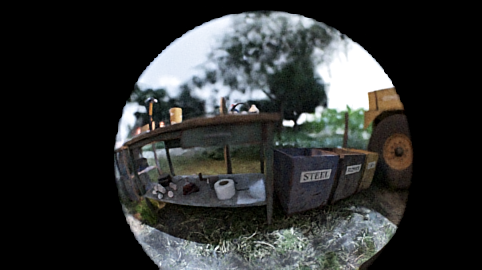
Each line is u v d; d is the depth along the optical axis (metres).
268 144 0.463
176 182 0.767
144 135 0.296
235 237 0.524
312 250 0.391
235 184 0.804
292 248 0.434
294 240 0.491
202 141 0.415
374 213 0.464
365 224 0.416
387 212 0.371
